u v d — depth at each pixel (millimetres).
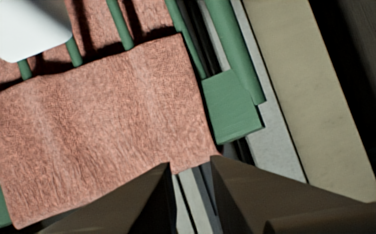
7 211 1072
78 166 1056
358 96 2316
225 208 150
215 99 1026
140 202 139
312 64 1991
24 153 1074
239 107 1015
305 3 2013
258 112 1016
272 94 1978
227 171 151
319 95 1979
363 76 2321
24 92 1075
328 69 1983
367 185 1932
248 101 1012
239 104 1015
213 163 159
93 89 1053
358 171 1940
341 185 1943
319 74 1985
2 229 2884
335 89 1974
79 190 1053
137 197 142
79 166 1056
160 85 1027
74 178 1054
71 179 1056
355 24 2344
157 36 1085
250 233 119
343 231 94
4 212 1073
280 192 133
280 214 122
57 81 1070
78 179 1053
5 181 1071
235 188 139
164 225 153
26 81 1071
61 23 425
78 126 1068
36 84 1065
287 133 1960
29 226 2870
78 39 1118
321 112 1973
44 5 401
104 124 1053
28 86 1070
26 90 1073
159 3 1081
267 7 2028
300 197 128
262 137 1968
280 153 1956
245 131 1010
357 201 122
